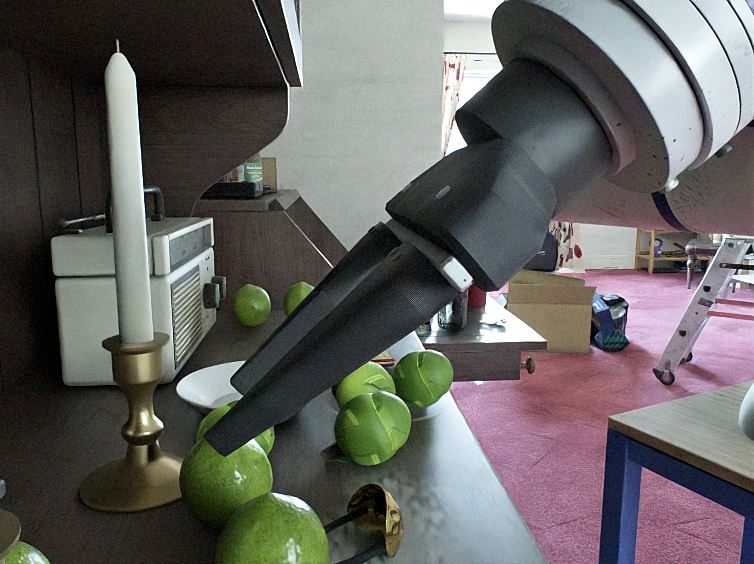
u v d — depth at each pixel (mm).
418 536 358
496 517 379
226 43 590
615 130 215
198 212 1118
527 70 221
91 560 336
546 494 2094
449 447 476
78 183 792
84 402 568
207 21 505
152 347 392
